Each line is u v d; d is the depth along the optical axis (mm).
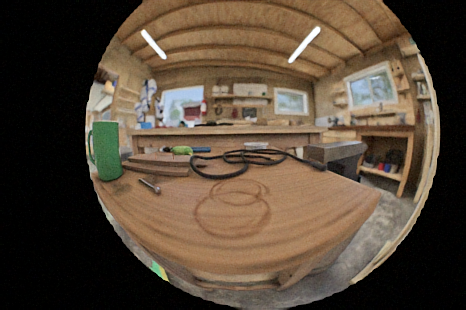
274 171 198
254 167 223
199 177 155
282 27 1315
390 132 732
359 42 1016
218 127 533
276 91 3043
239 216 78
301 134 683
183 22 877
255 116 2921
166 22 660
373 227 319
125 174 75
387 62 716
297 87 3181
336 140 1770
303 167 210
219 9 847
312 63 2263
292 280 88
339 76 2094
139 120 814
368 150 1416
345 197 86
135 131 400
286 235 55
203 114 2487
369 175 1274
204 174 151
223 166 223
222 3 675
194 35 1329
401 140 733
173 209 66
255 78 2914
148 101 788
